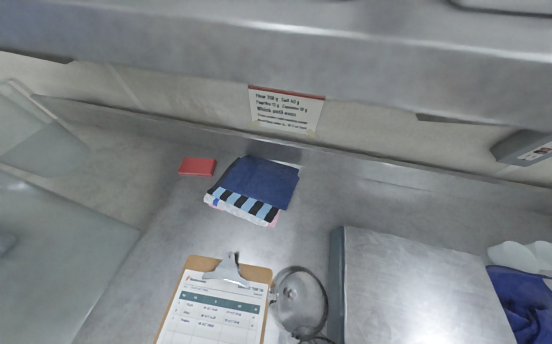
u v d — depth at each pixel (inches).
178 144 25.01
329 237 18.16
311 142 21.90
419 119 14.86
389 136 18.41
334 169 22.37
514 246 18.23
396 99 3.87
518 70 2.99
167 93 20.40
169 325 13.71
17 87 26.29
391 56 3.23
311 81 3.96
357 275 12.59
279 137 22.46
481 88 3.33
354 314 11.30
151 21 3.65
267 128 21.56
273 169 20.96
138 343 13.19
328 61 3.54
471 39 3.12
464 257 13.52
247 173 19.82
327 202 20.47
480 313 11.54
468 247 18.03
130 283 15.34
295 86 4.15
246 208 17.61
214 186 19.66
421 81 3.46
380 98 3.94
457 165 19.67
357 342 10.54
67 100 23.92
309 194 21.01
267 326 13.98
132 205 19.50
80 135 25.42
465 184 19.19
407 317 11.30
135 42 4.13
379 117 16.79
